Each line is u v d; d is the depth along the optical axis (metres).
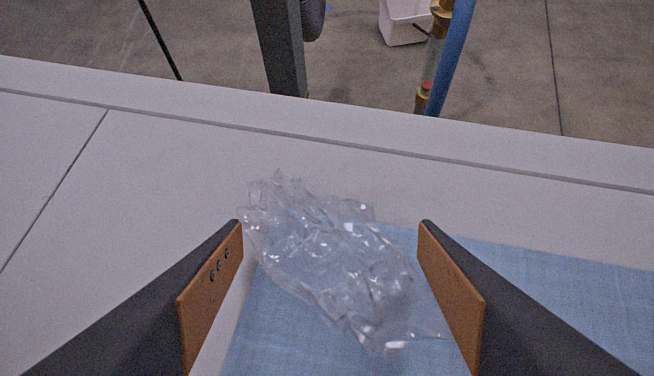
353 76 1.501
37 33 1.707
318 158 0.187
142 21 1.728
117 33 1.690
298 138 0.196
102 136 0.199
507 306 0.082
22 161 0.193
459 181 0.178
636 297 0.147
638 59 1.496
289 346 0.142
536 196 0.173
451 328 0.107
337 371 0.138
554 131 1.332
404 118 0.198
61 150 0.195
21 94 0.219
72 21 1.744
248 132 0.197
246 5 1.761
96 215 0.175
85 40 1.672
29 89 0.219
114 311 0.080
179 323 0.088
